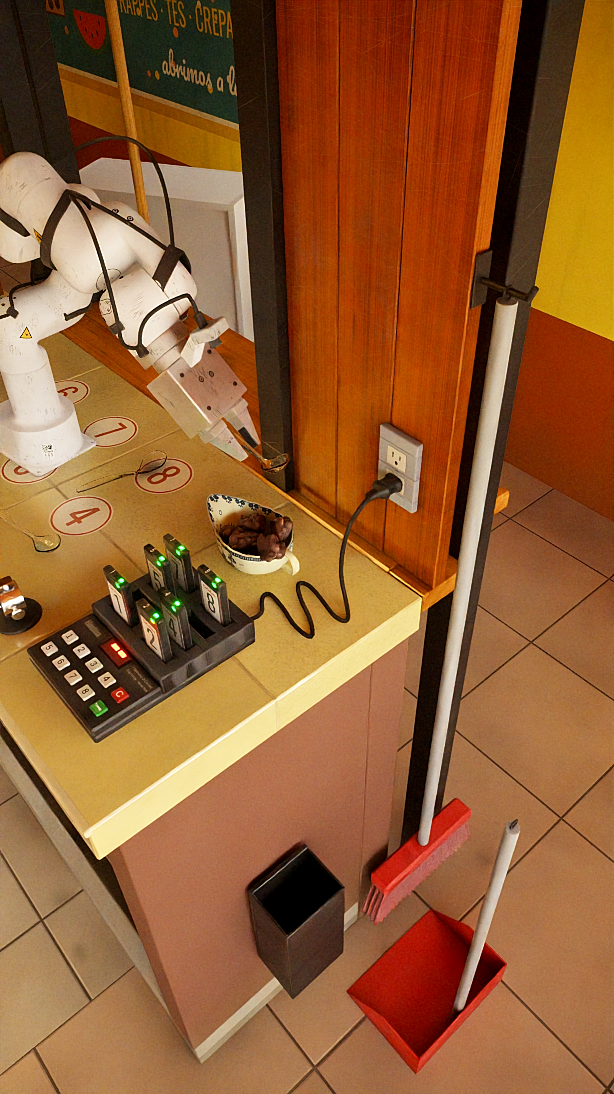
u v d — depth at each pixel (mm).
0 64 1462
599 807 1989
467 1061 1589
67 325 1336
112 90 3932
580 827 1951
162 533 1281
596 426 2652
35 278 1328
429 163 834
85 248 1007
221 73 3265
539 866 1880
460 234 846
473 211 820
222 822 1131
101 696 1006
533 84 792
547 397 2752
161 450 1448
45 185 1016
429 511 1103
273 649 1101
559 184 2357
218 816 1114
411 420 1044
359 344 1054
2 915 1812
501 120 767
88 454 1442
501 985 1691
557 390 2706
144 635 1047
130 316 1005
